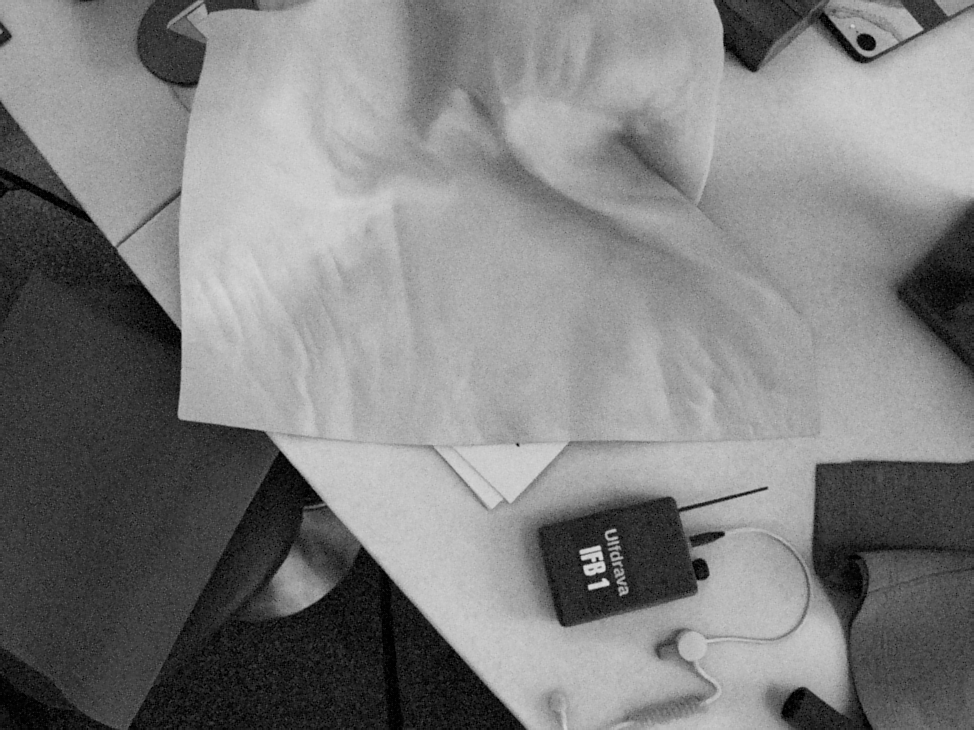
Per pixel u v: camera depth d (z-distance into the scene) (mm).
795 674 399
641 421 427
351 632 1122
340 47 417
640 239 434
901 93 484
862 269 454
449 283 445
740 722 393
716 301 439
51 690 590
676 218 421
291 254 435
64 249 1266
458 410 427
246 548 617
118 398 630
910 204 464
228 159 384
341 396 434
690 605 408
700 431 429
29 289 657
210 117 370
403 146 464
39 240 1270
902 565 387
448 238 451
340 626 1124
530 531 418
